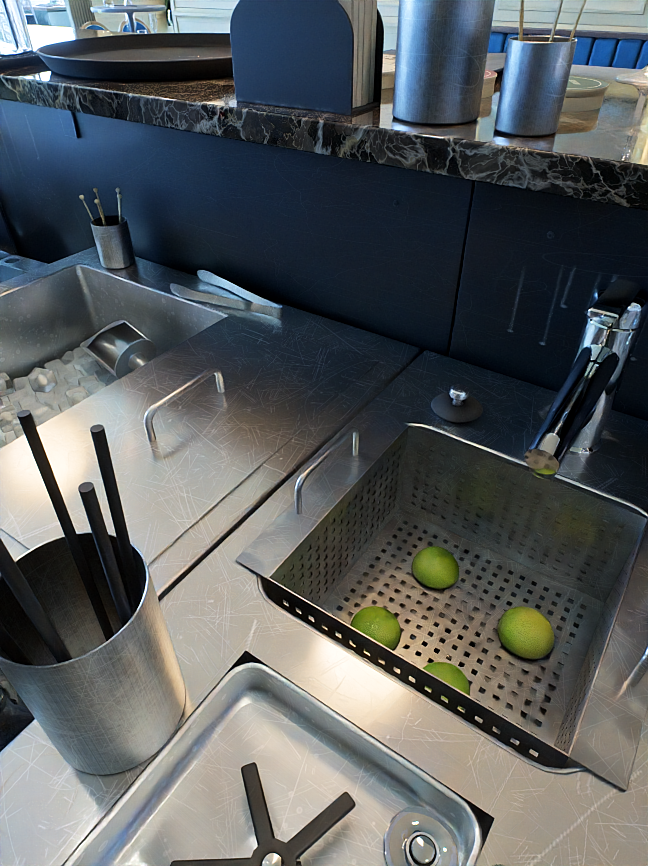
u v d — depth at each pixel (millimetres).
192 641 400
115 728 305
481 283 626
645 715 357
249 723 388
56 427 580
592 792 327
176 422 586
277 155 688
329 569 539
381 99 613
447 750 344
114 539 319
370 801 352
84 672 268
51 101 729
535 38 476
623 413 600
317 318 762
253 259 799
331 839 337
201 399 616
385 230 659
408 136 497
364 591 569
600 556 531
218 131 607
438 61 482
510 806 321
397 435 568
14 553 460
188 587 435
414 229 638
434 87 495
